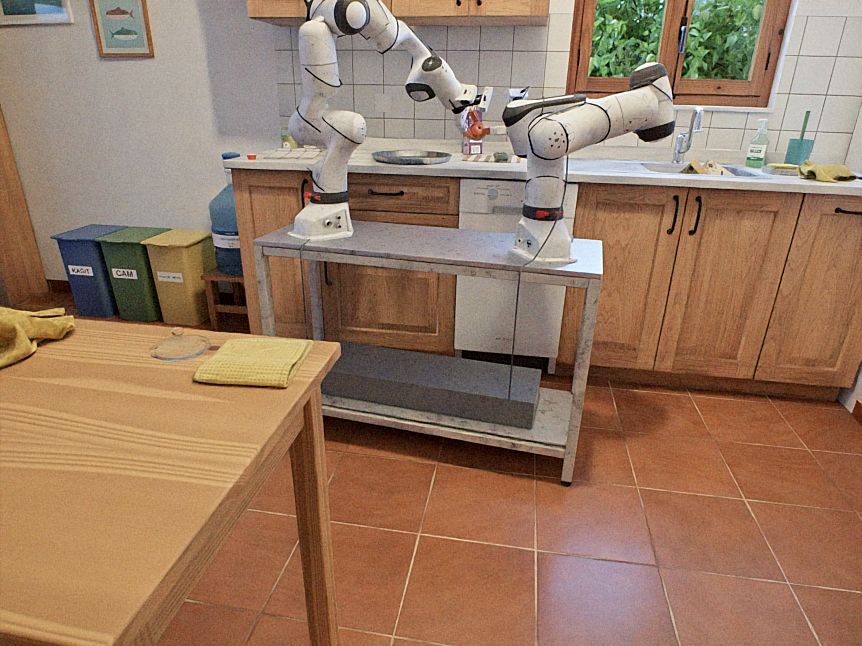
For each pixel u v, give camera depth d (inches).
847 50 87.33
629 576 56.26
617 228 82.56
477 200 83.39
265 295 71.13
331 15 60.50
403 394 74.13
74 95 112.72
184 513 22.04
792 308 82.60
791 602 53.38
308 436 37.19
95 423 27.84
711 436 79.94
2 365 32.81
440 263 62.71
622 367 91.07
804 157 89.14
